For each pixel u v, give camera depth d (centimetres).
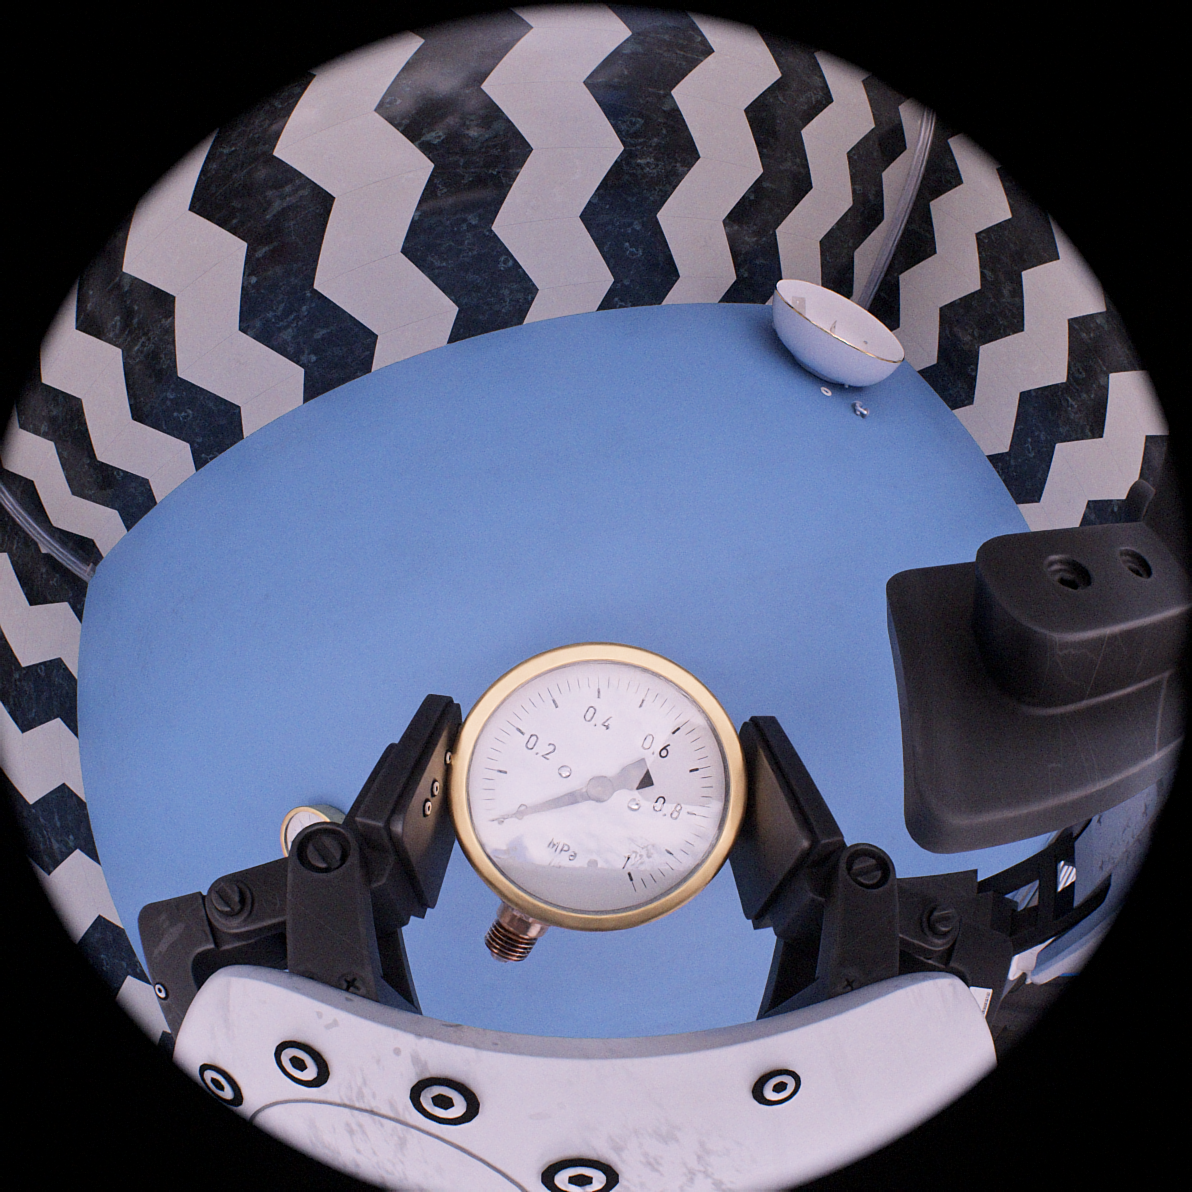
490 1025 18.9
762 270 44.5
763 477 36.4
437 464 35.9
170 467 33.2
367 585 31.3
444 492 34.7
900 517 35.9
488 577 31.8
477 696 28.5
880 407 43.2
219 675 27.8
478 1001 19.8
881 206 28.0
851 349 33.8
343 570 31.8
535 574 32.0
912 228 28.7
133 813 20.5
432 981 20.2
